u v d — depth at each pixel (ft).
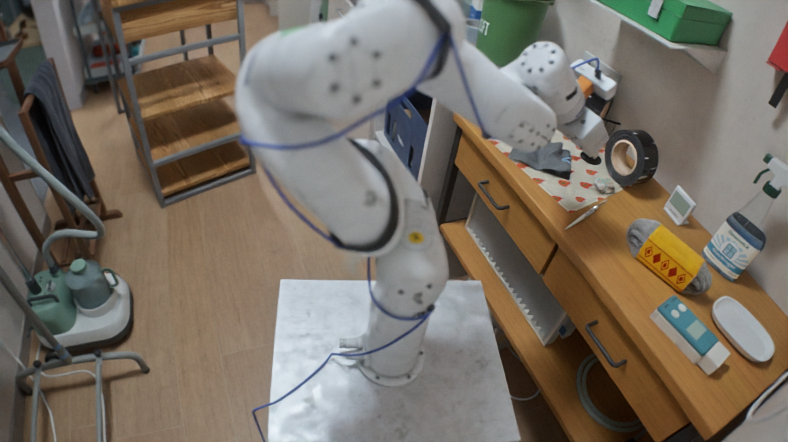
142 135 5.465
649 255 2.622
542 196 3.093
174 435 4.058
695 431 2.008
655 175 3.503
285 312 2.731
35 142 3.716
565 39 4.160
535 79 2.002
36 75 3.866
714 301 2.526
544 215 2.960
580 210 3.032
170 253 5.783
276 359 2.488
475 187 3.817
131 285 5.309
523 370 5.131
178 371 4.586
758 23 2.373
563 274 2.929
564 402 3.305
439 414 2.357
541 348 3.668
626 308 2.423
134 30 4.647
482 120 1.838
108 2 4.395
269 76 1.288
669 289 2.567
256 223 6.396
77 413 3.991
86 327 4.340
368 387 2.434
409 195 2.070
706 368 2.107
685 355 2.206
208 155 7.083
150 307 5.123
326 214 1.567
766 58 2.387
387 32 1.205
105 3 4.704
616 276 2.603
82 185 4.660
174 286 5.406
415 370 2.511
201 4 4.999
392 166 1.844
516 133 1.886
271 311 5.352
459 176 4.692
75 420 3.931
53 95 4.098
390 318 2.059
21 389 3.920
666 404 2.195
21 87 4.299
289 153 1.429
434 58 1.339
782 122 2.382
